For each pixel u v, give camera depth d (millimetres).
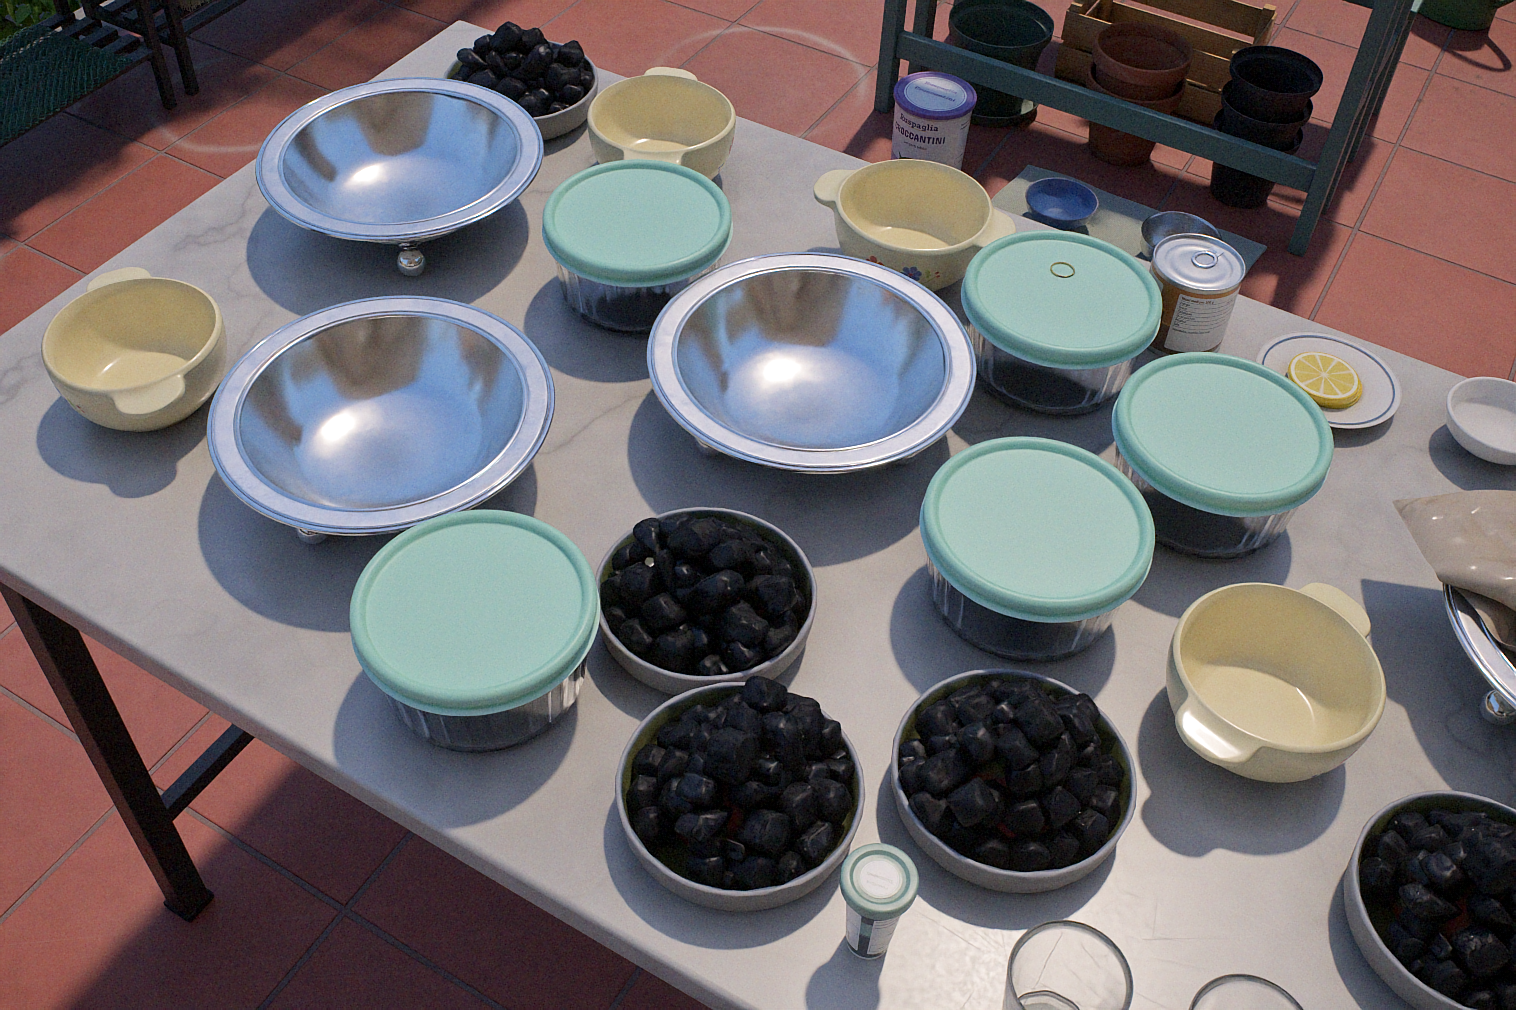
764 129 1468
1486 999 820
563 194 1246
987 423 1186
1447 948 829
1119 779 923
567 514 1108
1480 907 825
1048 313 1157
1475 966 817
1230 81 2622
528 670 909
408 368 1166
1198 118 2882
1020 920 890
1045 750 887
